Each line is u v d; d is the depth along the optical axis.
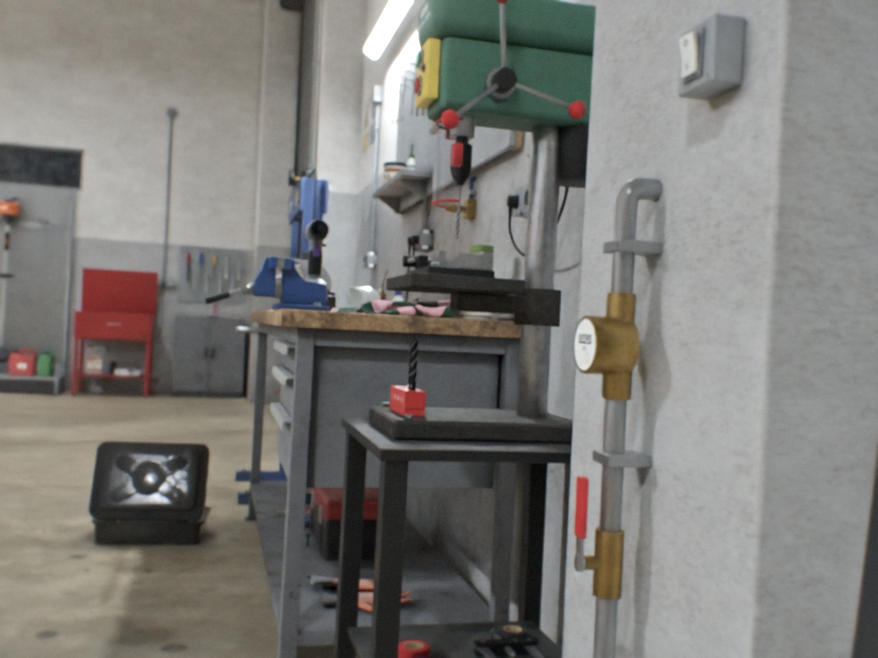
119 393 9.521
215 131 9.796
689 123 1.036
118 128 9.543
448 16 1.576
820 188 0.884
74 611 2.597
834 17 0.884
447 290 1.615
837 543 0.896
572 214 1.988
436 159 3.115
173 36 9.668
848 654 0.902
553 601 1.990
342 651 1.810
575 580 1.288
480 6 1.590
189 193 9.738
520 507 2.226
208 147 9.780
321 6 5.336
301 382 2.027
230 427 7.067
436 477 2.156
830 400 0.891
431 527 3.097
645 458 1.079
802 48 0.876
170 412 7.935
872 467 0.905
